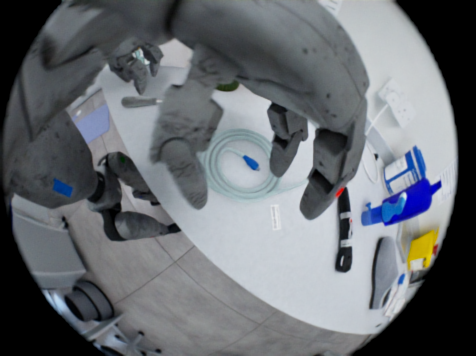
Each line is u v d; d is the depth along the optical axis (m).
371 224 0.216
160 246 0.856
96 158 1.049
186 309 0.637
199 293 0.730
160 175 0.212
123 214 0.339
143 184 0.593
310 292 0.147
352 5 0.111
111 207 0.316
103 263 0.649
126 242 0.804
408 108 0.156
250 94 0.332
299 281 0.159
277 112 0.105
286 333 0.527
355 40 0.205
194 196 0.082
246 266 0.168
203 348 0.405
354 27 0.173
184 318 0.586
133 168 0.491
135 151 0.222
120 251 0.754
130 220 0.348
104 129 1.202
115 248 0.753
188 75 0.064
